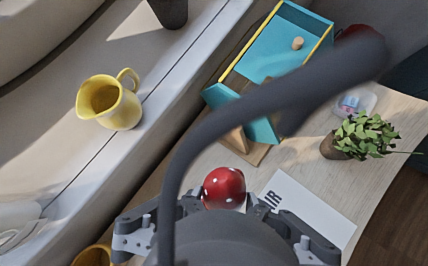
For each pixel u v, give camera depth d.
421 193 1.237
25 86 0.394
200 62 0.399
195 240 0.078
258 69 0.393
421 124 0.590
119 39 0.415
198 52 0.404
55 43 0.405
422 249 1.178
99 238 0.602
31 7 0.365
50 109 0.383
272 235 0.094
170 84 0.389
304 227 0.157
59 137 0.370
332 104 0.611
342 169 0.566
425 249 1.178
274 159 0.577
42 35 0.387
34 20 0.372
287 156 0.578
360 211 0.540
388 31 1.127
